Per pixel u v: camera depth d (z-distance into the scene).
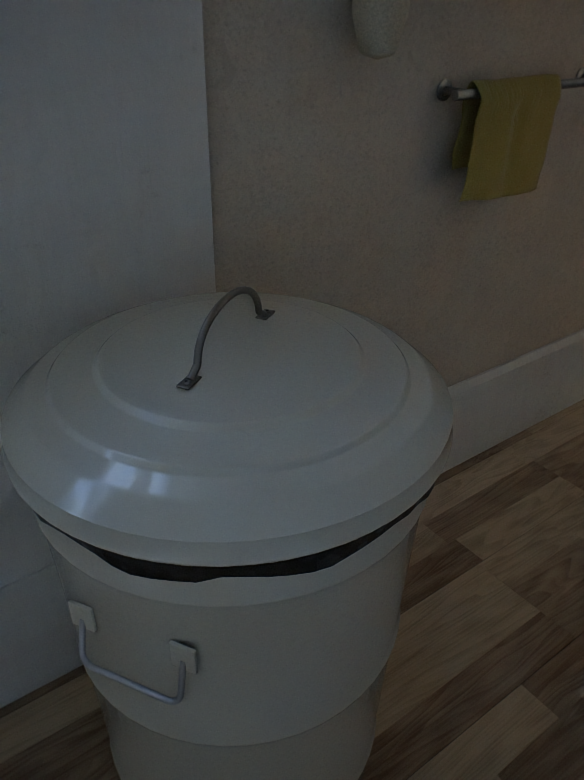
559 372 1.520
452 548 1.212
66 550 0.536
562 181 1.243
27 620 0.893
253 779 0.656
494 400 1.398
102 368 0.573
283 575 0.491
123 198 0.737
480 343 1.313
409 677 0.984
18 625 0.887
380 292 1.074
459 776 0.862
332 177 0.915
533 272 1.317
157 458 0.482
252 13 0.747
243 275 0.896
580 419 1.582
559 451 1.471
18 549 0.854
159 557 0.461
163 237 0.787
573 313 1.486
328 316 0.684
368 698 0.696
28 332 0.738
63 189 0.694
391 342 0.645
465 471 1.405
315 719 0.626
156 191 0.757
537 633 1.055
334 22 0.814
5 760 0.870
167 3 0.677
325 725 0.646
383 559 0.555
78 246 0.730
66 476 0.487
